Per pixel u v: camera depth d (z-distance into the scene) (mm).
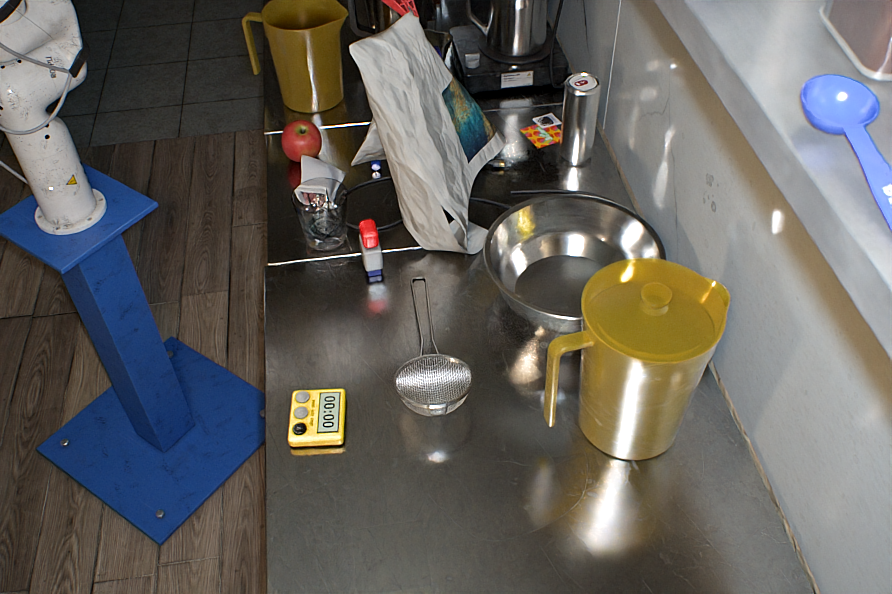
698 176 1169
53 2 1308
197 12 3522
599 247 1306
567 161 1484
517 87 1627
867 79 526
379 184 1449
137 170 2793
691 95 1159
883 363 791
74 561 1844
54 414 2116
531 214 1288
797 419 970
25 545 1872
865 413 831
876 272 413
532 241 1308
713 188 1125
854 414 851
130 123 2979
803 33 565
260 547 1862
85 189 1524
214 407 2109
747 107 526
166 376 1910
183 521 1900
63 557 1851
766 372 1035
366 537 998
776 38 561
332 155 1507
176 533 1888
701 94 1126
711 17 581
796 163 476
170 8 3550
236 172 2777
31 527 1902
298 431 1077
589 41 1599
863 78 527
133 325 1757
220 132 2932
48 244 1513
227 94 3093
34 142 1405
